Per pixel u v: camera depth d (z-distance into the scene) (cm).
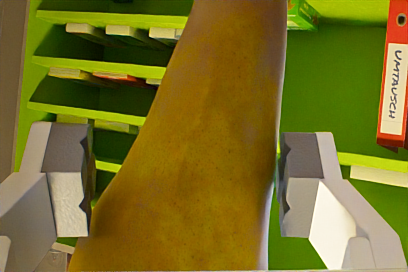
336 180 14.4
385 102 145.6
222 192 14.4
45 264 222.6
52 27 195.5
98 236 14.2
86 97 215.0
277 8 15.2
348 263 12.9
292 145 15.0
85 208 13.8
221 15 14.6
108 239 14.0
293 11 162.5
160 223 14.0
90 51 214.5
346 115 184.9
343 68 185.6
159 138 14.4
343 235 14.1
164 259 13.8
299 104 190.9
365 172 159.6
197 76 14.3
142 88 214.4
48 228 13.5
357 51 184.1
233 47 14.4
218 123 14.3
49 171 12.9
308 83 189.9
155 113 14.9
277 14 15.2
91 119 191.8
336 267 14.8
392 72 145.1
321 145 15.2
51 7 194.1
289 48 192.8
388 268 12.0
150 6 214.1
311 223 15.3
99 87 221.3
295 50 191.9
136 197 14.2
